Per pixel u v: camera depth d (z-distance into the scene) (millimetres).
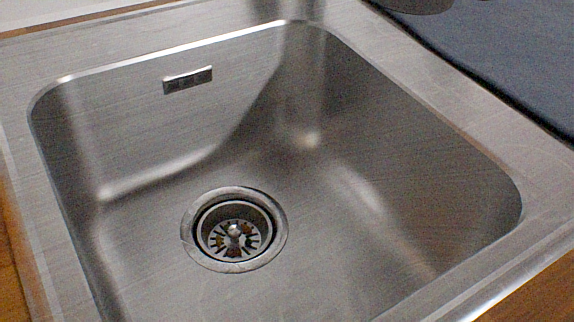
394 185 567
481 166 463
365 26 611
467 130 475
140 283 511
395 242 567
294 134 683
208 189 613
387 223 582
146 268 525
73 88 503
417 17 637
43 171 400
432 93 516
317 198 614
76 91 507
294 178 636
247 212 608
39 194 382
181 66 560
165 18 592
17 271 335
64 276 332
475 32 621
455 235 507
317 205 606
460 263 363
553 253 373
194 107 595
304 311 501
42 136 477
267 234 578
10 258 342
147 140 580
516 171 438
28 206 373
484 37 613
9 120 442
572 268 368
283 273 533
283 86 652
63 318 311
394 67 548
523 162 447
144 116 563
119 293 500
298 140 681
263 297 510
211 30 579
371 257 555
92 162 552
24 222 360
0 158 405
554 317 337
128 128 559
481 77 543
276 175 638
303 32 618
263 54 615
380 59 558
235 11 617
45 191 385
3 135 427
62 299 320
